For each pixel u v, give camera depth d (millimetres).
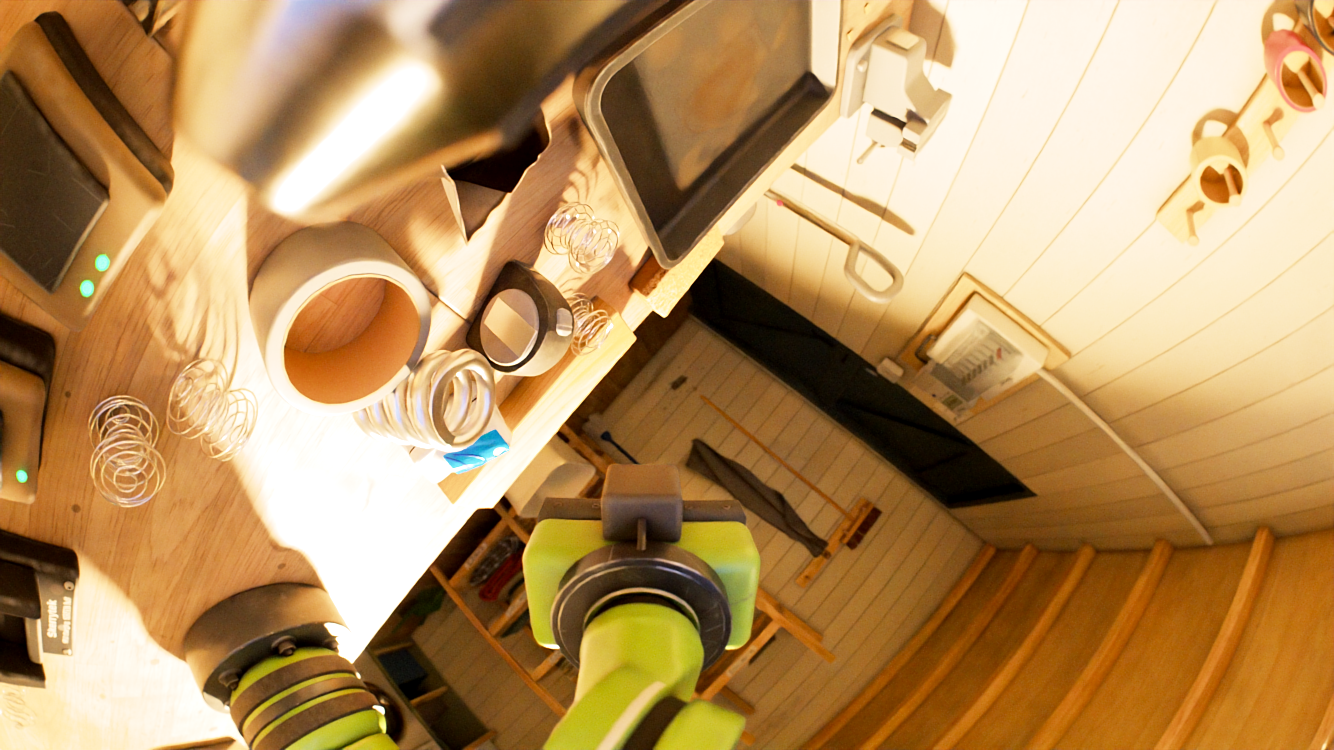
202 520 186
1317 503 271
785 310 2017
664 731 89
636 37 234
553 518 194
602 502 171
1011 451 1365
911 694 1649
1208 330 468
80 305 64
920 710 1566
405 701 1995
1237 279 360
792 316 2015
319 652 268
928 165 799
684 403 2816
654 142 341
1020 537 1807
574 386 435
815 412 2669
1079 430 989
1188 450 652
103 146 51
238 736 281
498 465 409
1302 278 225
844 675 2137
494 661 2439
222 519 202
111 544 120
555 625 153
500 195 192
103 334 96
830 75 429
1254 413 425
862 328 1546
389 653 2287
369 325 242
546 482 1968
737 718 97
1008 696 1151
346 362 226
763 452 2642
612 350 451
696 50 300
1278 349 322
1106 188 510
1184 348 543
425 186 219
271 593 257
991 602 1703
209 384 155
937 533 2312
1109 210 532
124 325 106
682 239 433
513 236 298
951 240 915
